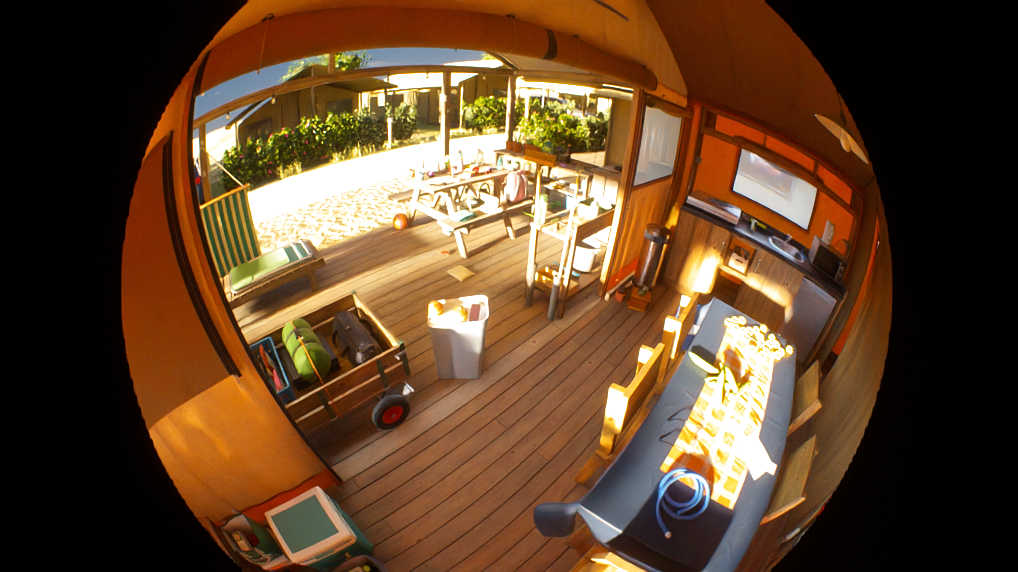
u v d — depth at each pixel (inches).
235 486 33.39
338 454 63.01
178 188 17.68
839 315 75.32
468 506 57.40
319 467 49.99
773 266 90.84
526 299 113.36
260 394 35.84
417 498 57.53
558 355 96.44
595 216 100.40
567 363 93.88
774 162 85.99
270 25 14.40
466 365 83.55
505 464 66.75
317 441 64.57
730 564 19.96
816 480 36.94
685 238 115.91
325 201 197.21
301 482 47.00
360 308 77.54
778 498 28.41
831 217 77.88
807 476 24.35
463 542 50.05
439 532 51.41
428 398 80.72
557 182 170.81
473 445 70.45
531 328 105.81
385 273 127.14
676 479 33.92
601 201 114.57
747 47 50.32
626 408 43.65
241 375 31.76
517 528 53.57
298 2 16.77
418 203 147.29
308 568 35.22
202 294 24.93
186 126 14.84
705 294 117.47
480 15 31.19
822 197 78.93
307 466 47.28
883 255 33.08
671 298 124.13
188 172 18.16
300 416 51.01
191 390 24.70
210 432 28.75
